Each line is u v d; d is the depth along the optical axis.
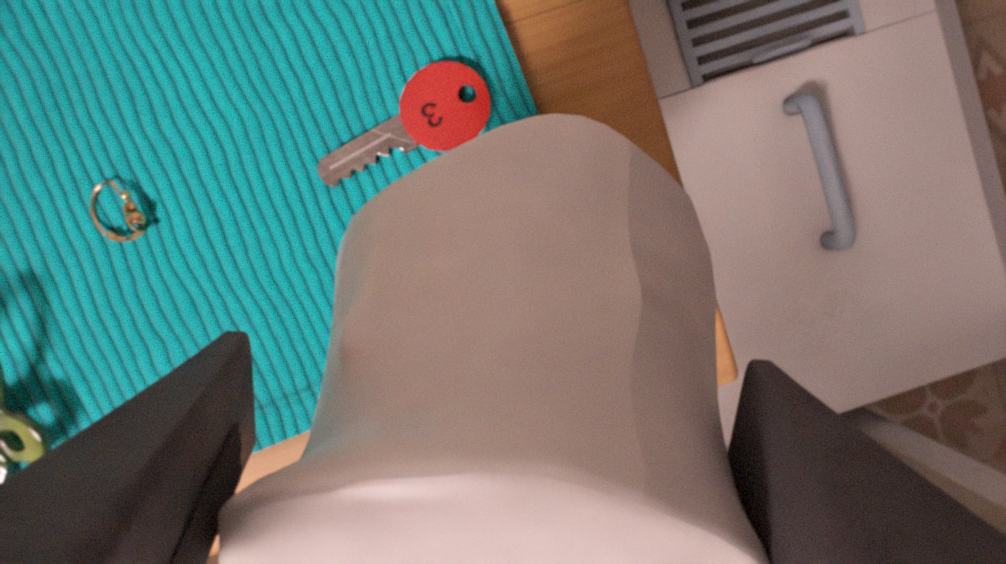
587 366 0.104
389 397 0.104
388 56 0.219
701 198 0.684
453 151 0.134
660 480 0.093
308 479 0.093
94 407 0.223
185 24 0.216
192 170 0.219
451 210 0.126
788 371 0.701
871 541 0.081
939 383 1.133
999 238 0.712
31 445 0.212
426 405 0.099
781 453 0.103
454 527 0.092
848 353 0.702
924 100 0.688
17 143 0.216
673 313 0.120
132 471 0.081
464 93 0.221
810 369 0.702
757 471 0.111
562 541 0.092
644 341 0.110
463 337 0.107
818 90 0.682
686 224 0.137
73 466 0.080
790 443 0.101
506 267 0.114
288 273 0.223
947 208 0.697
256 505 0.094
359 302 0.120
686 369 0.115
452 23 0.220
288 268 0.223
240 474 0.113
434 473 0.090
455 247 0.120
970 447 1.143
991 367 1.136
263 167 0.220
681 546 0.093
